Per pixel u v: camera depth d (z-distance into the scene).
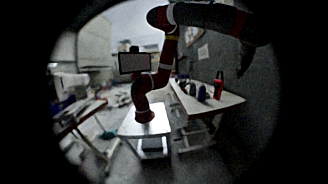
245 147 0.207
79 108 0.217
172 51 0.376
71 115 0.140
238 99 0.324
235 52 0.343
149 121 0.495
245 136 0.247
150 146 0.550
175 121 1.087
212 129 0.419
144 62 0.460
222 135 0.526
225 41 0.408
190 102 0.403
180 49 2.104
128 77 7.858
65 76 0.140
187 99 0.451
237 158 0.229
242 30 0.060
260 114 0.169
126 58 0.369
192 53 1.257
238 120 0.359
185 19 0.132
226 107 0.285
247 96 0.292
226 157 0.354
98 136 0.678
